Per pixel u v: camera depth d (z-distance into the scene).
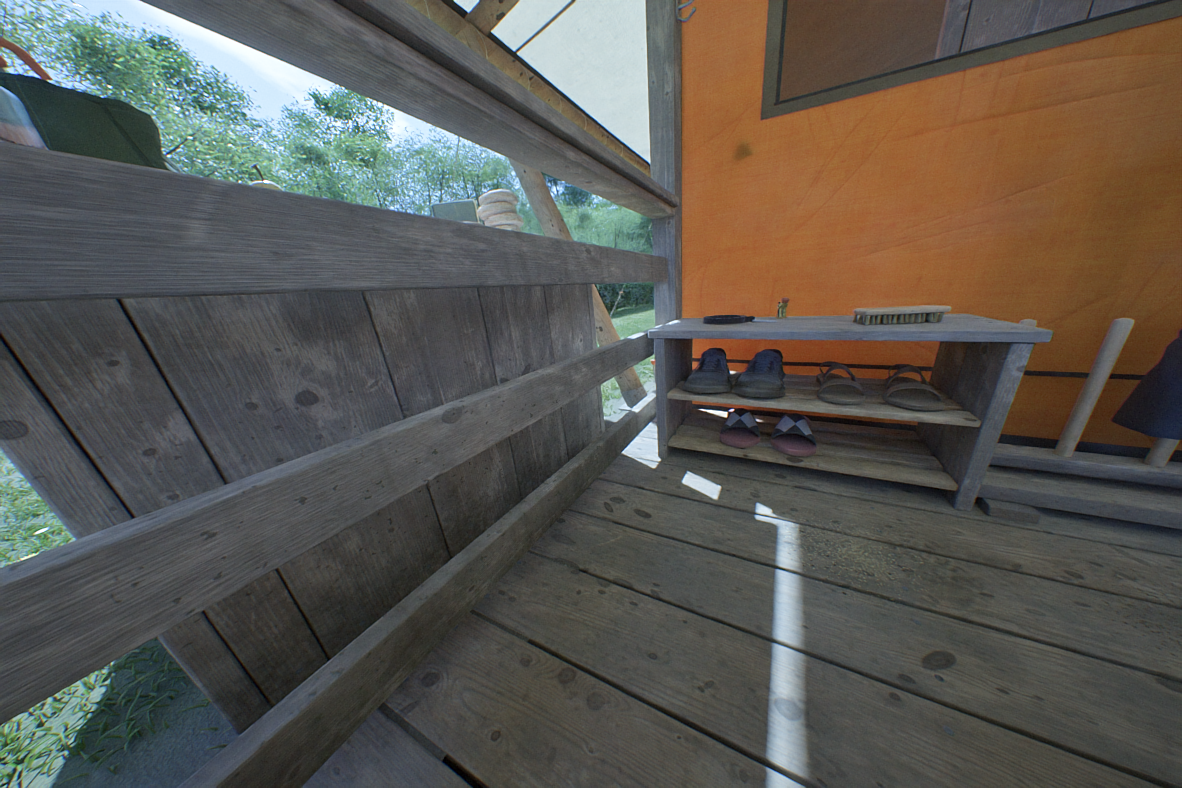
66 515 0.270
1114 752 0.361
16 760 0.408
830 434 0.988
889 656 0.464
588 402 1.005
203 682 0.346
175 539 0.225
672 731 0.400
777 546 0.666
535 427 0.792
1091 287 0.810
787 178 0.989
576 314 0.902
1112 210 0.757
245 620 0.371
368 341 0.456
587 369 0.686
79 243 0.184
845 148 0.914
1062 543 0.632
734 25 0.924
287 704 0.304
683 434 1.066
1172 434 0.716
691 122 1.044
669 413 1.000
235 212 0.235
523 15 1.365
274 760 0.284
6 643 0.177
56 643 0.190
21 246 0.171
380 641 0.357
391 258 0.329
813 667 0.456
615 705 0.428
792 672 0.452
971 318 0.759
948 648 0.469
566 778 0.366
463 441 0.427
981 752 0.367
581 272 0.632
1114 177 0.740
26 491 1.061
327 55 0.280
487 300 0.629
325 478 0.298
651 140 0.977
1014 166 0.796
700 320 1.051
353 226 0.298
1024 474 0.846
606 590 0.592
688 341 1.123
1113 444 0.890
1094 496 0.664
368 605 0.488
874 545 0.654
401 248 0.337
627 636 0.512
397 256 0.334
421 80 0.319
